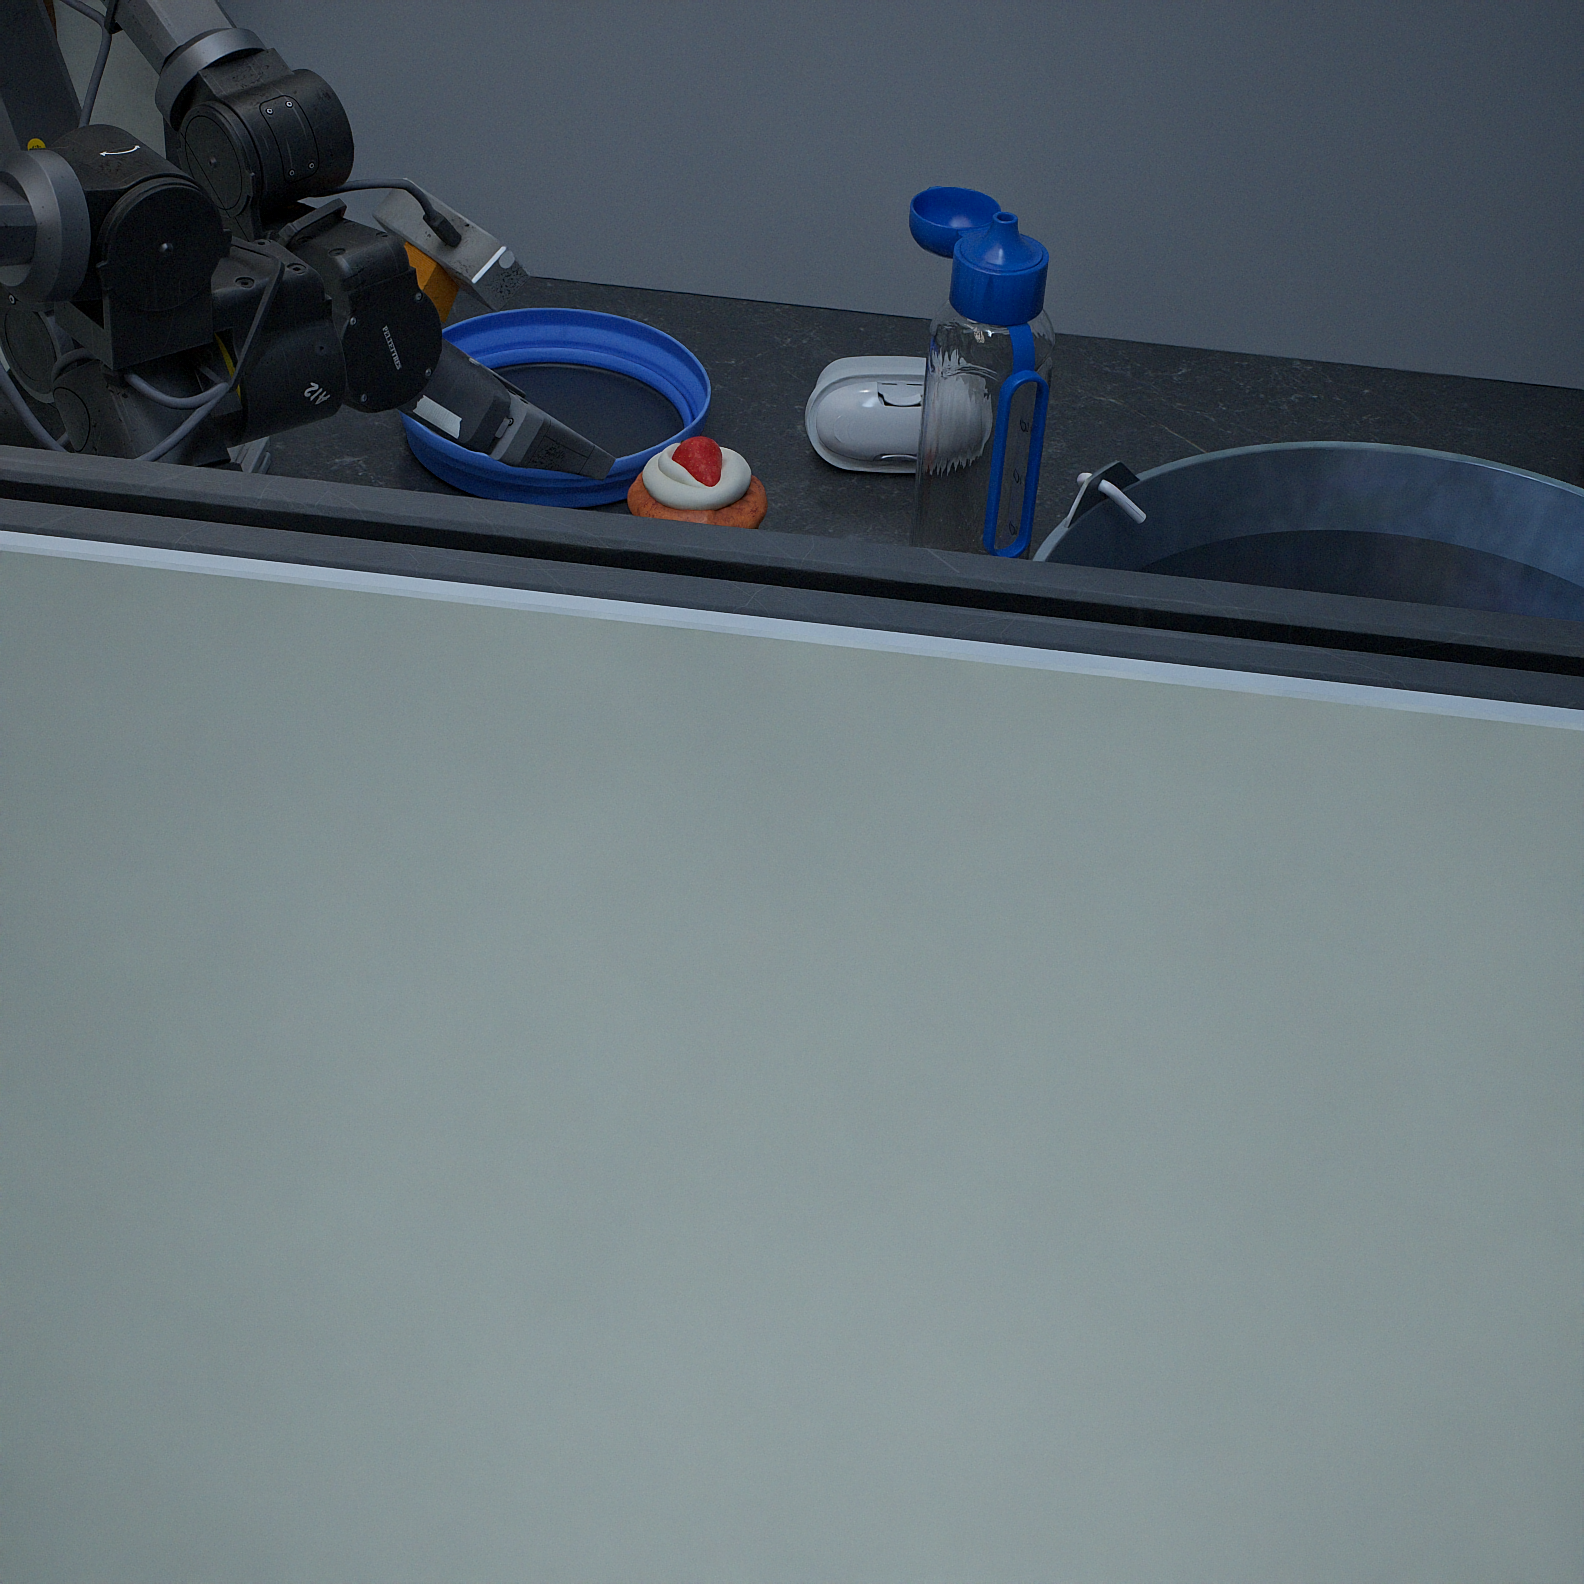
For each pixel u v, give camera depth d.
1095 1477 0.688
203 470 0.593
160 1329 0.695
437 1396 0.698
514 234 1.911
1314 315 1.880
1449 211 1.828
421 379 1.383
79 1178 0.668
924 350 1.882
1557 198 1.815
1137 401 1.847
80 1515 0.739
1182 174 1.834
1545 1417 0.660
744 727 0.573
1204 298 1.882
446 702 0.578
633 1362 0.683
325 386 1.234
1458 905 0.579
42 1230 0.680
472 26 1.830
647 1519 0.715
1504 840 0.568
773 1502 0.706
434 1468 0.713
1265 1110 0.616
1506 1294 0.639
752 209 1.881
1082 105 1.815
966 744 0.570
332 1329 0.688
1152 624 0.578
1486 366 1.887
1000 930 0.596
